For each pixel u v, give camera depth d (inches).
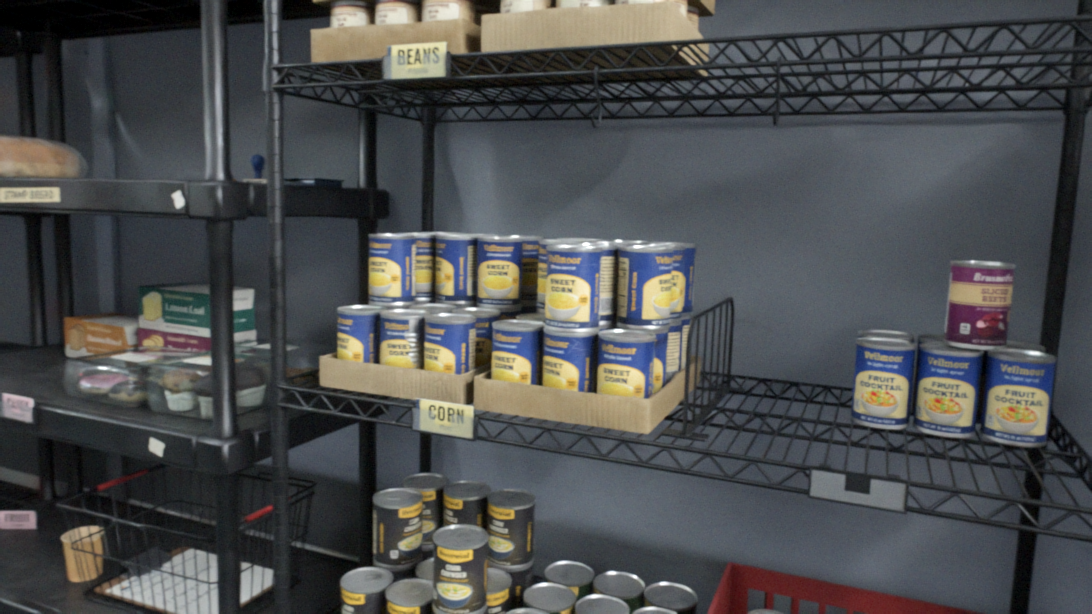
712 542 56.17
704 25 52.53
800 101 50.56
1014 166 46.09
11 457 88.97
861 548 51.98
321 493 70.83
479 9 43.75
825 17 49.42
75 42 77.39
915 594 50.89
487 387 41.94
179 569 65.37
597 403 39.29
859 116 49.22
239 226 71.44
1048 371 37.85
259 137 69.36
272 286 46.19
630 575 52.20
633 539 58.68
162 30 71.08
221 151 47.82
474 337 44.55
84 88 77.56
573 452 39.15
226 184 47.56
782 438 53.34
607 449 58.77
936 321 48.67
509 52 38.22
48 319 83.66
